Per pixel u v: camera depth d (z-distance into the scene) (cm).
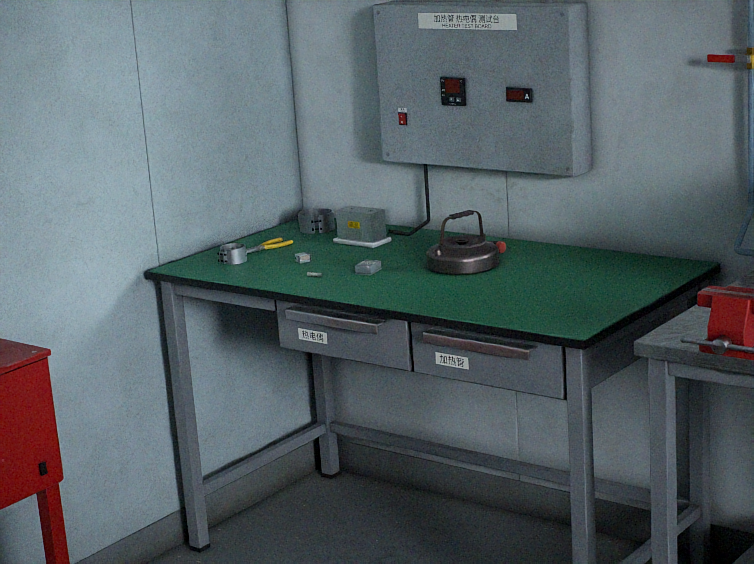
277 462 447.7
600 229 383.4
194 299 412.3
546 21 367.1
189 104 402.3
